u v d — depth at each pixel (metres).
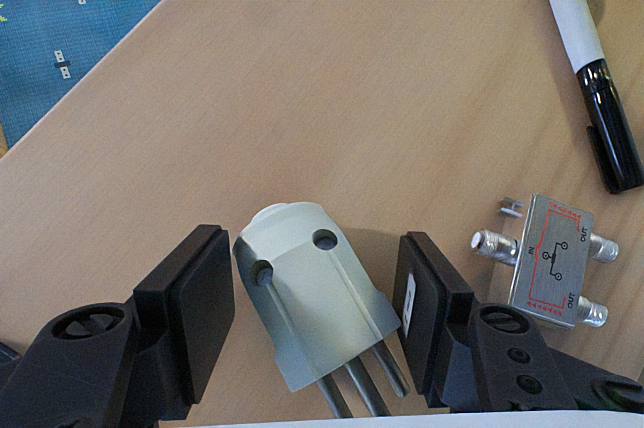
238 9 0.129
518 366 0.053
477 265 0.133
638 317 0.142
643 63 0.159
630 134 0.139
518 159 0.141
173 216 0.116
